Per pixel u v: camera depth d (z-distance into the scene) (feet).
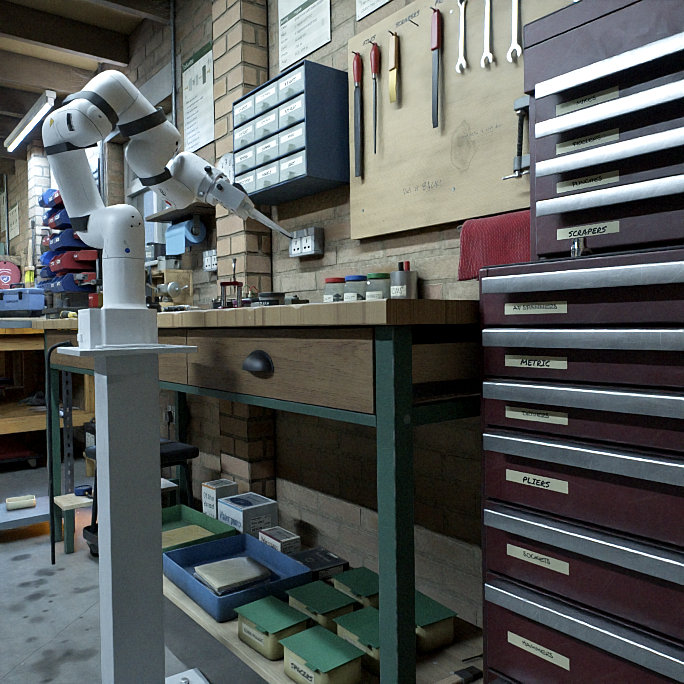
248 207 4.306
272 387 3.779
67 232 12.564
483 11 4.807
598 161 2.874
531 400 2.731
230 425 7.686
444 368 3.431
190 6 9.081
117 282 3.925
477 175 4.893
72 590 6.711
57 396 8.216
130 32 10.980
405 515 2.997
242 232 7.352
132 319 3.888
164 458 7.232
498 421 3.011
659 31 2.752
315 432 6.886
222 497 6.949
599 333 2.475
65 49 10.446
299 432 7.145
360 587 4.739
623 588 2.539
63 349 3.967
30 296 11.867
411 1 5.564
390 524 2.983
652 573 2.334
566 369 2.717
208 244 8.832
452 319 3.050
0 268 18.050
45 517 8.395
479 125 4.865
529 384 2.767
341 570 5.491
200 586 4.872
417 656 4.131
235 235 7.487
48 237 14.150
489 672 3.093
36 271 15.451
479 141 4.869
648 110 2.799
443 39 5.134
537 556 2.855
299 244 6.804
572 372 2.695
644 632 2.474
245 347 4.026
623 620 2.562
